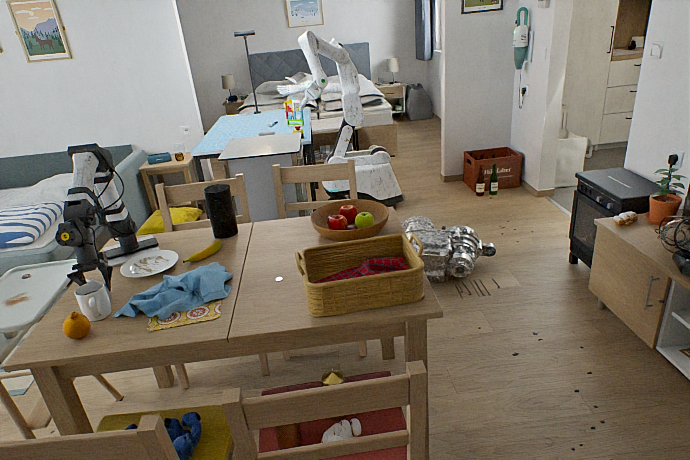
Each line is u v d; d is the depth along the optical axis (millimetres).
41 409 1699
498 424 1888
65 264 1843
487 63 4025
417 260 1388
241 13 6500
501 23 3902
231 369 2327
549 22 3416
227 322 1374
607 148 4892
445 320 2527
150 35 3730
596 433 1812
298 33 6661
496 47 3977
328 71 6810
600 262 2355
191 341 1307
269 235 1893
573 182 4050
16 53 3709
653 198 2250
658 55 2395
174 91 3915
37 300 1612
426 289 1437
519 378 2102
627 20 4915
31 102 3864
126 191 3551
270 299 1464
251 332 1320
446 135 4255
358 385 967
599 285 2387
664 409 1886
